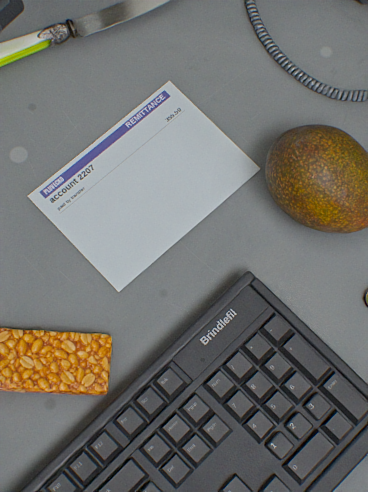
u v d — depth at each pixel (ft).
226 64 2.616
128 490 2.162
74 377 2.281
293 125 2.559
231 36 2.644
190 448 2.195
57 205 2.471
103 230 2.450
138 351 2.353
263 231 2.459
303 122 2.562
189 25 2.654
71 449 2.190
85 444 2.201
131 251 2.432
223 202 2.484
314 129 2.298
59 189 2.485
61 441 2.280
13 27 2.644
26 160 2.516
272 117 2.566
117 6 2.640
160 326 2.374
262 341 2.275
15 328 2.368
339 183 2.258
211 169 2.509
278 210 2.479
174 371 2.259
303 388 2.250
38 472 2.179
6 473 2.255
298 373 2.261
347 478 2.261
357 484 2.257
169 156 2.520
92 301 2.393
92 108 2.568
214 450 2.223
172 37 2.641
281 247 2.446
